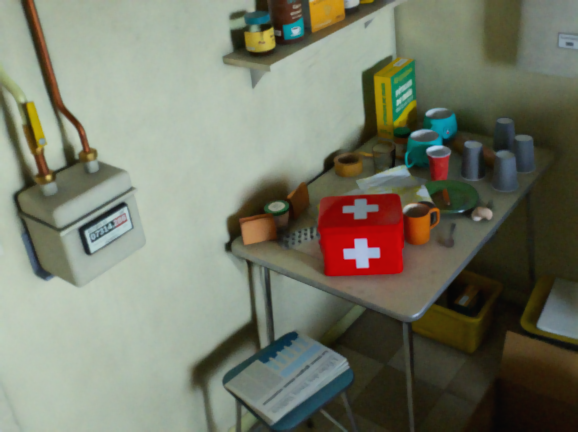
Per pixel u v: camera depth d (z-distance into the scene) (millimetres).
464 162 2290
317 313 2622
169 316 1982
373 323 2829
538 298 2199
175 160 1877
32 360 1637
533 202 2483
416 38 2604
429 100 2689
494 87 2493
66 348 1711
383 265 1886
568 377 1945
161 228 1887
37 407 1676
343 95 2458
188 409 2134
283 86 2180
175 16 1772
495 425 2152
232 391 1941
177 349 2038
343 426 2166
